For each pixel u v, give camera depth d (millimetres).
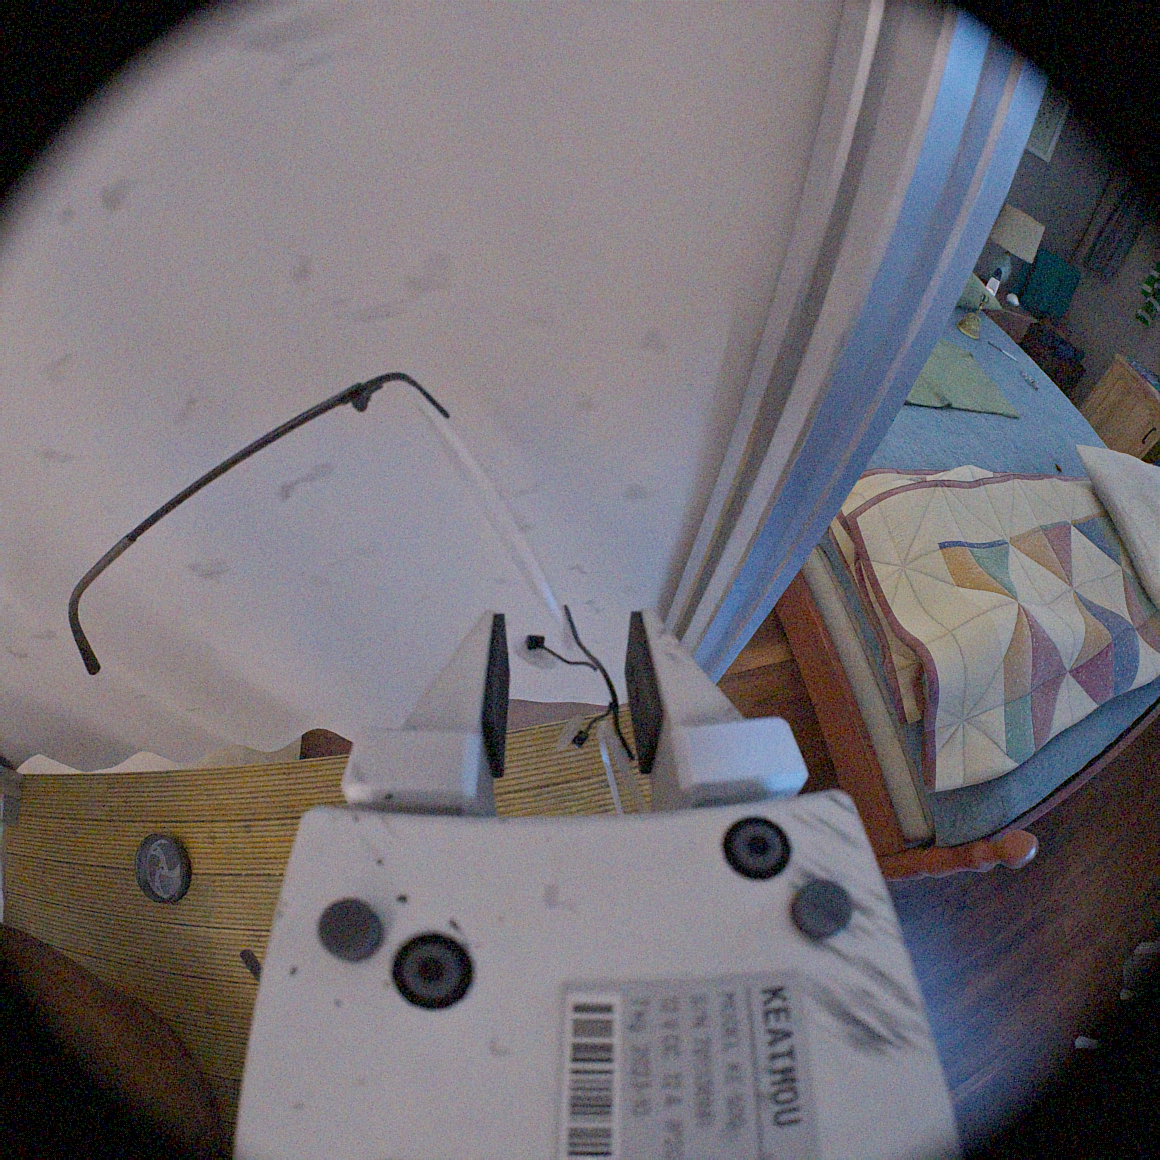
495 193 88
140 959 242
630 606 248
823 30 50
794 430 112
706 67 62
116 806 309
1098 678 566
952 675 569
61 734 259
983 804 565
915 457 880
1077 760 552
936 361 1095
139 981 231
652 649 84
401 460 158
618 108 72
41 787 301
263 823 323
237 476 130
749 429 134
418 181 83
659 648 84
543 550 211
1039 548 691
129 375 85
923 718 626
